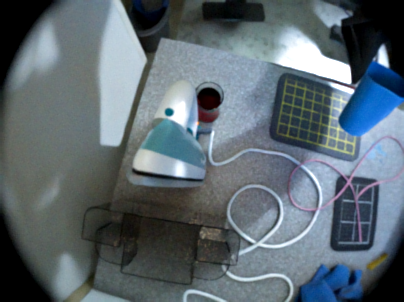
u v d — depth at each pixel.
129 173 0.152
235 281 0.390
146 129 0.422
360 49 0.205
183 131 0.216
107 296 0.365
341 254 0.405
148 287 0.382
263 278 0.387
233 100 0.437
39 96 0.190
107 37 0.282
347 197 0.418
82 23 0.220
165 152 0.173
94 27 0.245
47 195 0.236
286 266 0.398
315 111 0.439
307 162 0.427
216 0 0.570
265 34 0.561
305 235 0.407
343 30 0.216
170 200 0.406
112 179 0.435
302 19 0.575
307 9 0.582
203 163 0.319
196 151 0.261
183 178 0.219
